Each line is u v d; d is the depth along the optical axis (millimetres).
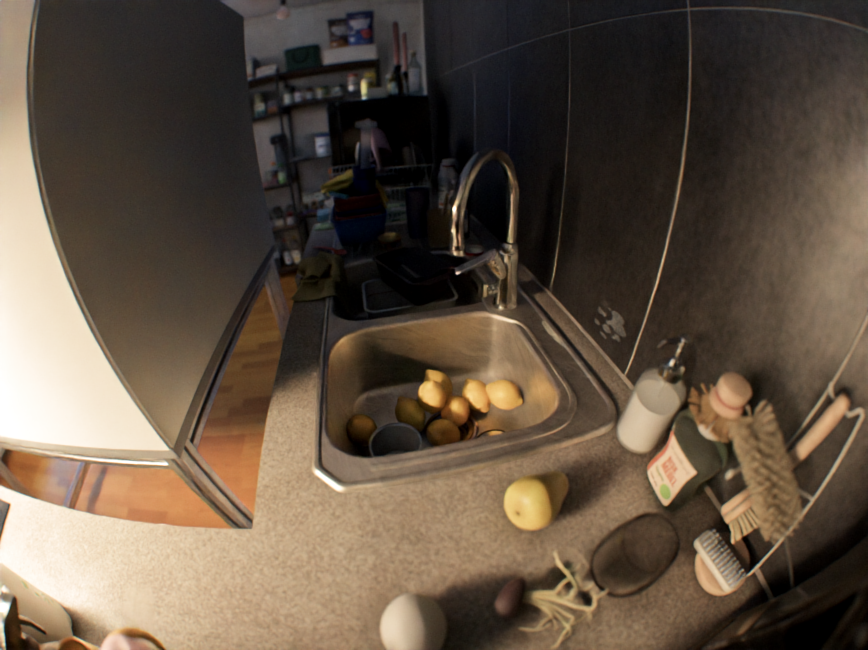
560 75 548
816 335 194
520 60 674
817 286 188
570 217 657
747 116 220
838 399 136
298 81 2333
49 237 210
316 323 740
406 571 321
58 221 218
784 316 236
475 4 801
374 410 746
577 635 237
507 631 255
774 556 203
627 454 429
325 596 290
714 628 181
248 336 2251
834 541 119
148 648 114
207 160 625
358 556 336
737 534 222
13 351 255
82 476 959
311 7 1946
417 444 617
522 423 683
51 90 144
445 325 747
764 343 268
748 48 172
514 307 752
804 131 155
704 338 366
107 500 1062
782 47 128
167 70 394
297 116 2511
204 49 512
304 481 421
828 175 145
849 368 150
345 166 1469
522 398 678
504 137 883
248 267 886
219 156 687
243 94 802
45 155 172
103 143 278
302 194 2792
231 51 660
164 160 451
